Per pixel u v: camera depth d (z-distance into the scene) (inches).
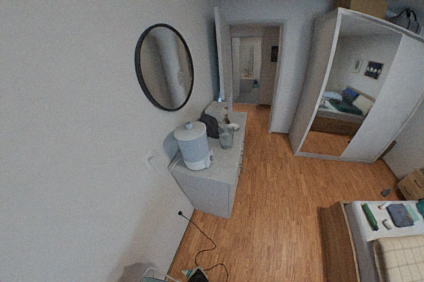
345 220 26.08
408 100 23.49
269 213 47.69
